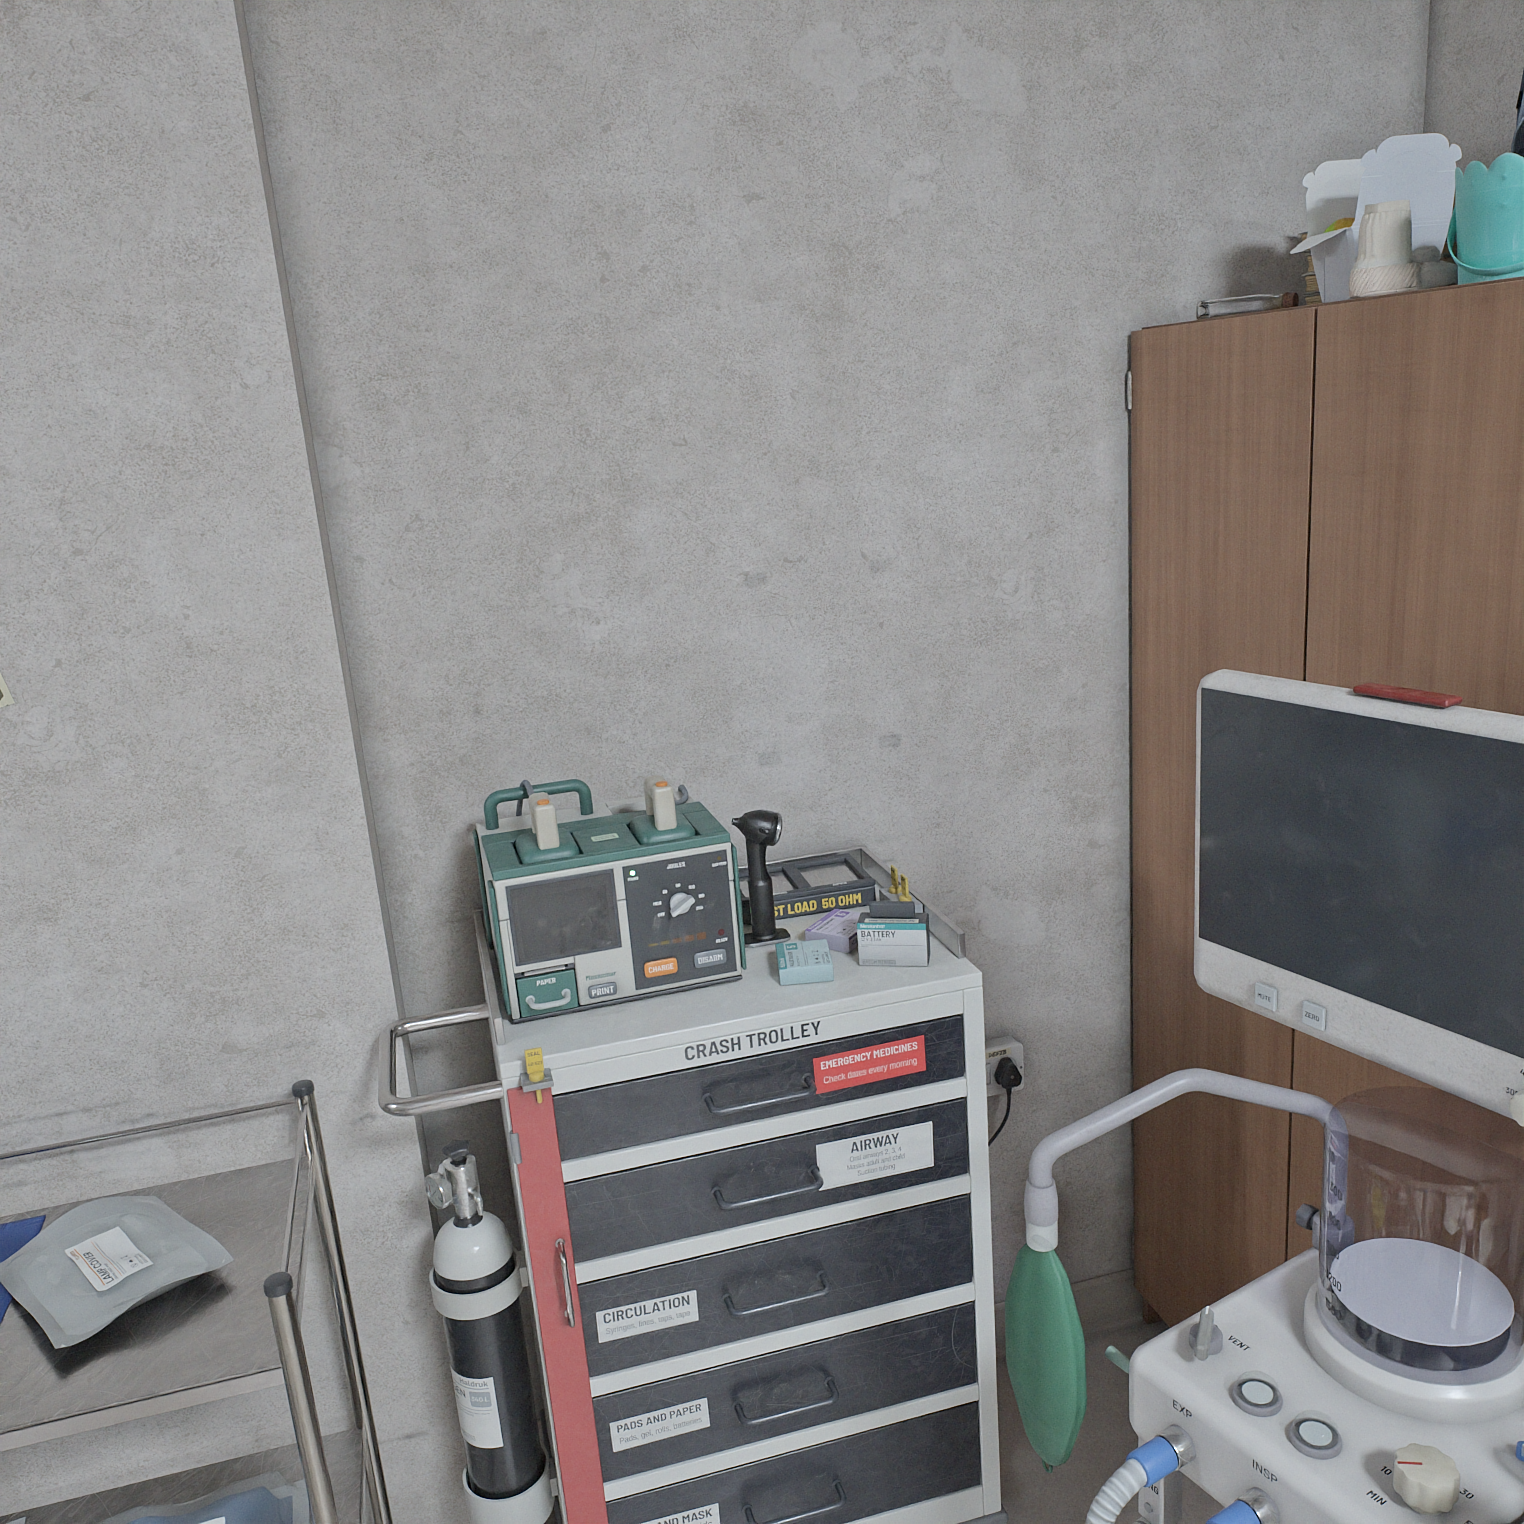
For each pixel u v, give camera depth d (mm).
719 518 1971
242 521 1616
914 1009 1709
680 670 2010
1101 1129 1286
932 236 1955
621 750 2015
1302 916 1269
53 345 1520
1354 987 1235
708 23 1807
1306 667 1763
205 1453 1891
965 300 1991
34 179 1478
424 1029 1793
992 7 1901
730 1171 1696
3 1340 1430
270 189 1666
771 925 1860
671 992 1719
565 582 1934
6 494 1543
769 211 1886
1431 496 1508
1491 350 1398
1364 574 1631
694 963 1715
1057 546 2124
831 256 1924
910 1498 1899
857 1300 1794
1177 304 2081
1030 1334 1333
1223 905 1351
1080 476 2106
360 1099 1828
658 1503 1787
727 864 1698
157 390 1559
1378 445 1577
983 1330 1861
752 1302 1751
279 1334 1337
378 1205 1871
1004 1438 2278
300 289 1753
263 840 1712
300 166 1720
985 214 1968
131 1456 1863
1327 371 1644
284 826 1715
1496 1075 1130
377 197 1752
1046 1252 1308
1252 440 1806
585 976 1680
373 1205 1869
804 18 1838
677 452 1932
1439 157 1672
